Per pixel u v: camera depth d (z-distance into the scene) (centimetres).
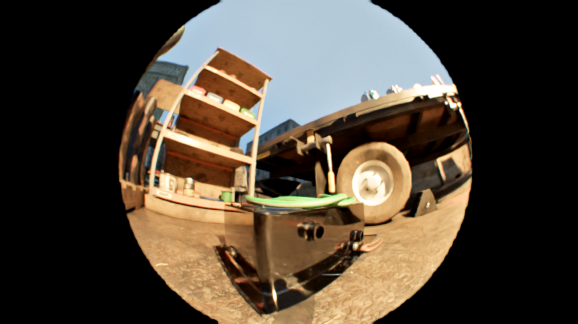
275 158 143.1
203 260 17.6
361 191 72.2
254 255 15.2
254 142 115.2
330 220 26.1
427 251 8.5
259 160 128.5
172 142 64.3
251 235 16.7
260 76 140.9
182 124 90.8
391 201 53.8
